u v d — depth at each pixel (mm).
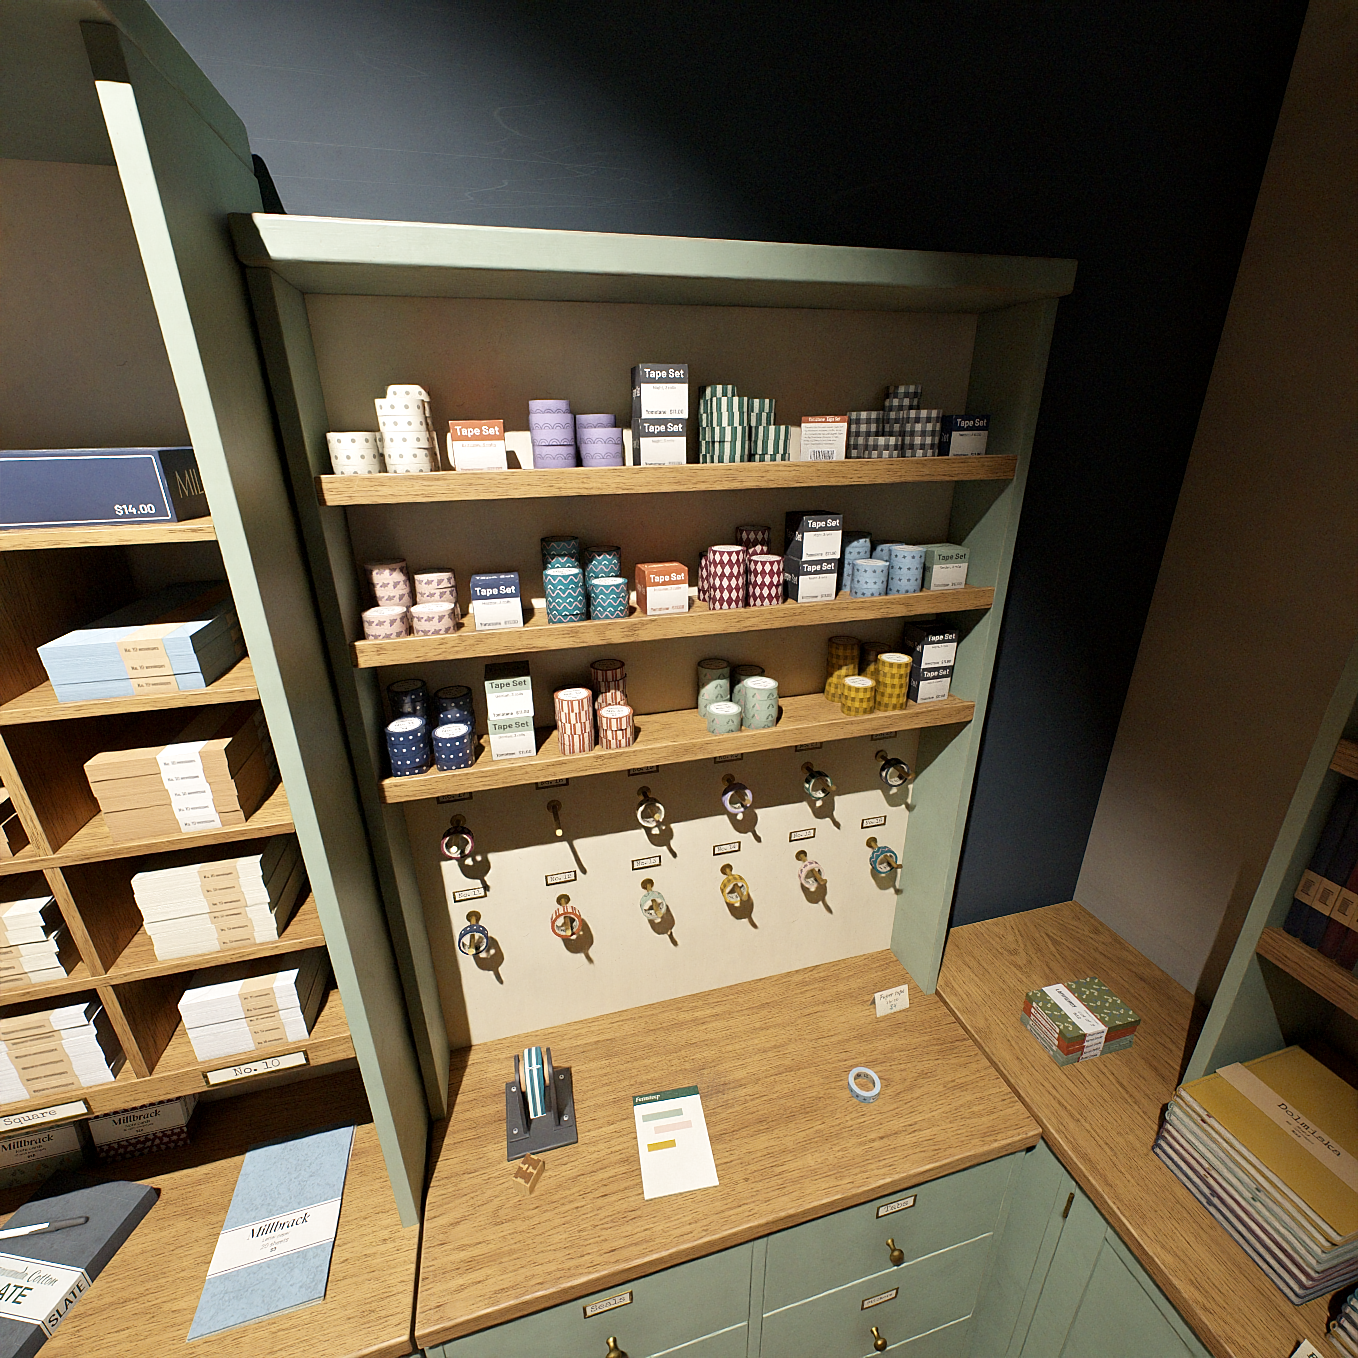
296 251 535
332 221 534
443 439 731
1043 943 1234
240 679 556
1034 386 773
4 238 589
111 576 669
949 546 886
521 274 591
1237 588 1004
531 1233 801
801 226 783
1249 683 1001
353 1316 728
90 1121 866
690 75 702
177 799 563
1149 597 1137
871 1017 1086
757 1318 917
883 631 975
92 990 630
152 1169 878
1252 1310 721
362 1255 782
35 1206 812
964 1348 1133
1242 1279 747
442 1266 771
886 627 973
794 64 723
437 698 791
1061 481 1006
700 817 1007
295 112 630
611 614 750
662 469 694
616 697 845
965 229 834
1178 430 1029
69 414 644
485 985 1013
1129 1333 840
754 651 929
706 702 889
